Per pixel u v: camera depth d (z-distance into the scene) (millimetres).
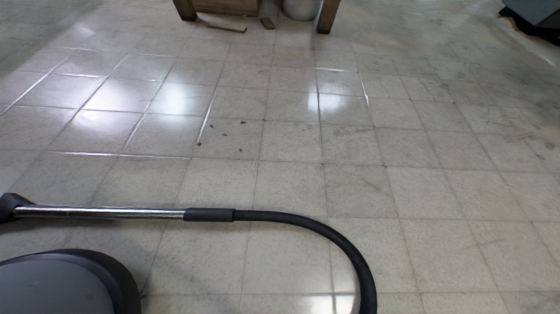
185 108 577
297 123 585
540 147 624
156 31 788
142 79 628
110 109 550
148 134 516
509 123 675
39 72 603
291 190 466
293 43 834
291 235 411
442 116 663
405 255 410
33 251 355
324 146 547
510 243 444
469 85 781
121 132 511
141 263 360
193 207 405
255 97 630
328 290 364
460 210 478
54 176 433
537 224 476
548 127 683
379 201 471
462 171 544
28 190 412
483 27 1120
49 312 206
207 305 336
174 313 327
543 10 1011
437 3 1269
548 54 1004
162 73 653
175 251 376
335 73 742
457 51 930
